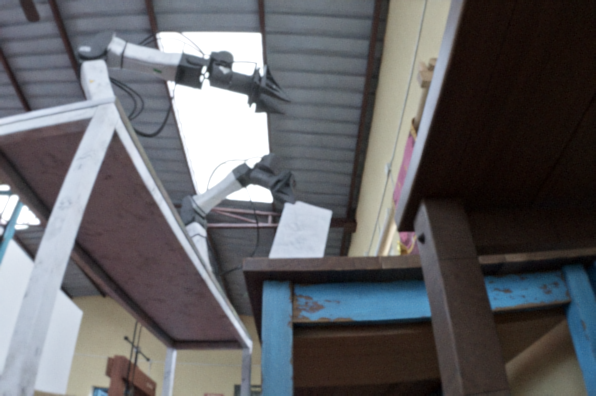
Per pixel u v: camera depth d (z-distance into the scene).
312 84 3.971
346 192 5.119
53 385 2.569
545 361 1.129
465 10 0.348
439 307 0.480
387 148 3.505
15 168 0.653
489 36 0.368
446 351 0.447
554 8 0.338
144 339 8.145
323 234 1.248
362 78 3.817
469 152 0.495
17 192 0.668
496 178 0.534
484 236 0.537
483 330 0.438
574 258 0.852
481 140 0.479
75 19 3.526
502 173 0.526
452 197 0.564
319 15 3.373
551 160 0.506
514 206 0.584
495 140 0.478
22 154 0.627
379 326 0.867
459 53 0.386
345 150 4.588
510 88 0.417
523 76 0.403
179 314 1.133
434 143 0.483
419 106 1.505
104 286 0.951
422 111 1.506
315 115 4.232
